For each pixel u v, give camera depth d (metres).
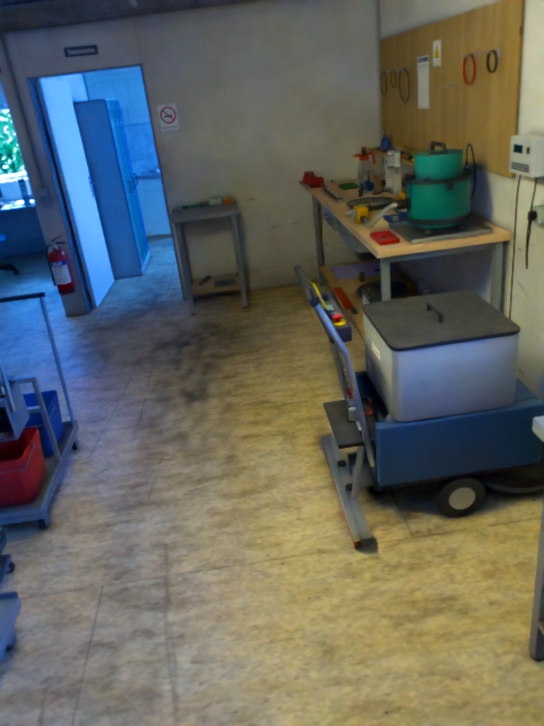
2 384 2.715
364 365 3.853
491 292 3.194
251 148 5.036
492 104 2.989
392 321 2.333
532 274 2.868
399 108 4.488
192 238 5.302
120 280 6.434
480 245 3.053
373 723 1.719
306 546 2.408
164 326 4.958
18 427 2.652
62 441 3.139
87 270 5.456
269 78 4.828
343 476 2.629
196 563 2.393
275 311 4.977
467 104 3.282
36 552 2.566
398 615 2.051
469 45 3.152
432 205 3.021
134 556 2.472
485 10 2.921
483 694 1.760
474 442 2.300
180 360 4.273
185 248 5.253
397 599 2.113
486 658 1.865
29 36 4.556
